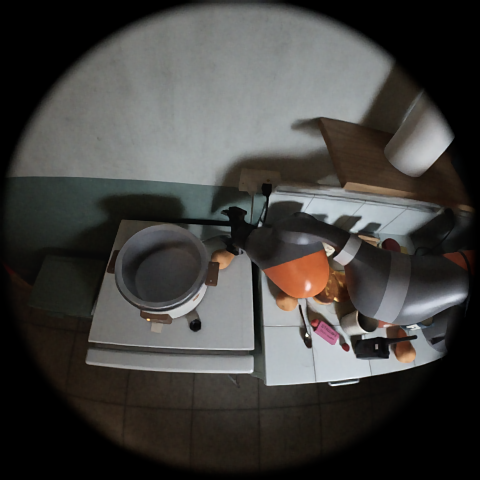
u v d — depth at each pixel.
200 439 1.053
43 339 1.176
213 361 0.586
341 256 0.371
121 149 0.548
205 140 0.532
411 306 0.310
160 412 1.099
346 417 1.179
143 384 1.161
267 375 0.580
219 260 0.676
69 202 0.738
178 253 0.678
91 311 0.909
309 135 0.516
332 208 0.756
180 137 0.523
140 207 0.773
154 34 0.322
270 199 0.715
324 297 0.678
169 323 0.578
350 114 0.460
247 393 1.210
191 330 0.618
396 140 0.388
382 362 0.628
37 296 0.883
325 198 0.709
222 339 0.616
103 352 0.556
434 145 0.330
